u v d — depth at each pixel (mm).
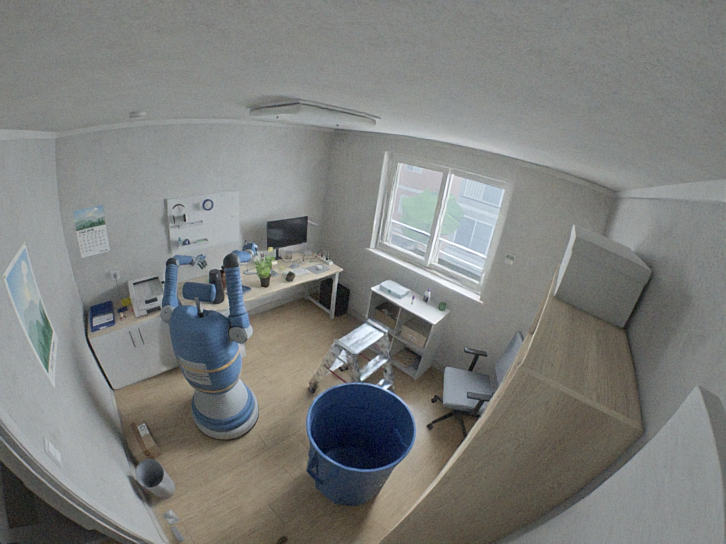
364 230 3250
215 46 316
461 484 577
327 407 1615
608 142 448
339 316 3647
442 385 2747
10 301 416
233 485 1429
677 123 177
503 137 1019
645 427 277
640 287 549
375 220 3130
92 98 461
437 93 568
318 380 2351
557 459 394
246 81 613
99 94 444
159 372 2065
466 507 581
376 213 3095
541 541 194
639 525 76
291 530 1235
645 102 189
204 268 2609
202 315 1563
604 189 1545
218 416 1697
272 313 3445
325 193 3529
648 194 681
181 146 1961
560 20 138
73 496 338
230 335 1568
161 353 2045
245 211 2760
